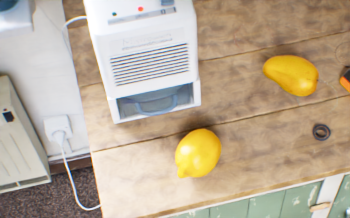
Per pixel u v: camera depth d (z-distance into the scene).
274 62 1.212
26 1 1.198
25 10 1.187
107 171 1.157
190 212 1.211
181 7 1.000
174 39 1.025
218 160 1.169
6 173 1.776
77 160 2.048
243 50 1.286
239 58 1.277
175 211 1.135
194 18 1.005
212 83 1.248
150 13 0.994
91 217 2.020
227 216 1.276
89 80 1.249
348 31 1.316
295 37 1.303
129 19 0.988
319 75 1.260
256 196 1.228
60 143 1.819
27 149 1.703
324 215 1.418
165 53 1.048
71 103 1.792
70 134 1.855
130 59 1.040
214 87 1.244
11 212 2.026
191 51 1.066
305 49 1.289
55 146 1.964
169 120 1.208
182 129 1.199
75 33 1.302
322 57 1.280
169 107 1.155
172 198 1.133
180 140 1.188
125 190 1.139
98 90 1.238
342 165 1.167
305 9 1.338
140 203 1.128
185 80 1.133
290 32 1.309
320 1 1.348
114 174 1.154
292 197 1.277
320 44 1.295
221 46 1.291
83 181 2.079
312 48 1.290
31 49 1.556
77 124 1.891
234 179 1.152
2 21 1.175
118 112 1.168
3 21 1.175
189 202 1.130
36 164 1.781
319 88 1.245
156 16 0.991
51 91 1.721
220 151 1.131
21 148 1.691
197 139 1.108
